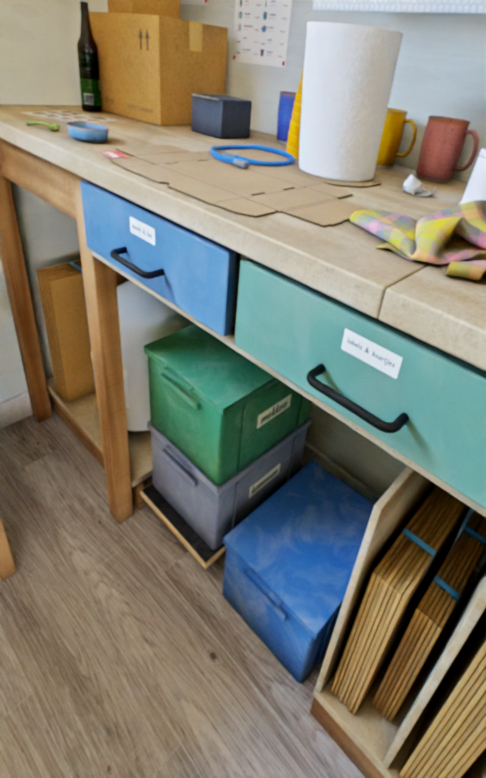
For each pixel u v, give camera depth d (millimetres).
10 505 1323
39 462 1467
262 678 1014
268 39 1164
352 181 797
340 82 724
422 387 427
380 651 744
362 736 835
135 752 886
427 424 435
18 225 1363
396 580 689
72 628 1062
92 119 1131
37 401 1575
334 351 492
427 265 486
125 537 1273
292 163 874
